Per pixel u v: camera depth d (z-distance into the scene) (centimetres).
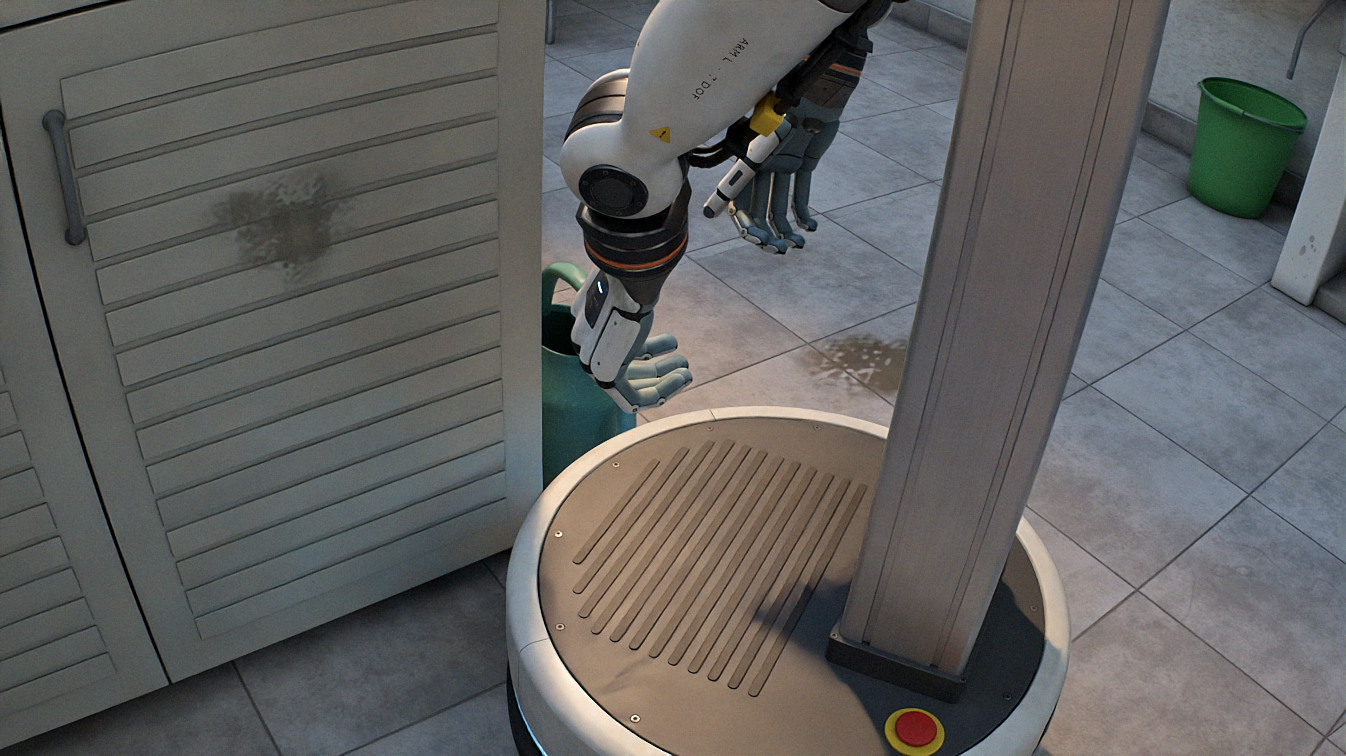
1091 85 58.1
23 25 67.0
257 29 78.9
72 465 87.2
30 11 66.2
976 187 65.0
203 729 107.1
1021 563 101.6
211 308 88.9
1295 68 232.7
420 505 116.4
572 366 134.5
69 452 86.4
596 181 56.1
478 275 105.8
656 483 107.6
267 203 87.2
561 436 137.2
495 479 121.5
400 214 96.4
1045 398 69.9
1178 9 254.7
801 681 88.6
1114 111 58.3
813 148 95.6
